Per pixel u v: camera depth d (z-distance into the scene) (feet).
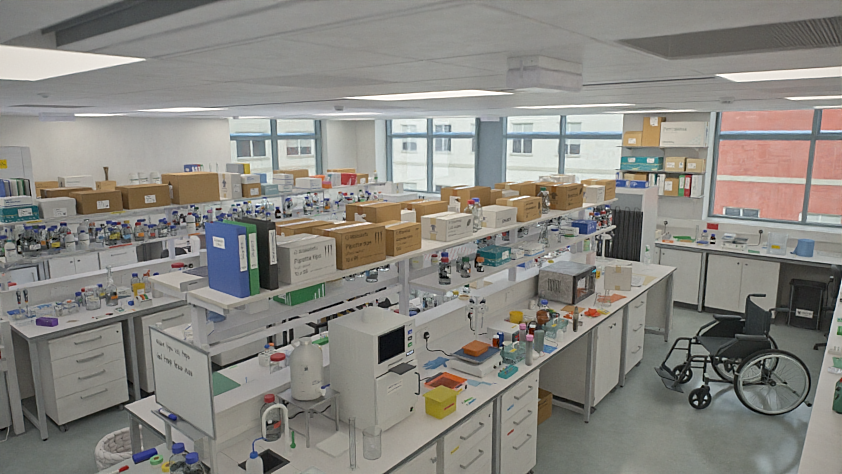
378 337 9.070
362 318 9.654
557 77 5.978
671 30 4.313
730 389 17.258
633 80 8.729
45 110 18.914
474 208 14.639
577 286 16.171
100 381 15.541
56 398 14.714
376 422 9.232
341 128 38.893
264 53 5.454
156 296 17.231
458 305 13.983
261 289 8.346
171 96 11.946
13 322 15.106
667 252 25.069
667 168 25.837
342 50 5.290
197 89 10.035
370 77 7.967
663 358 19.621
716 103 16.913
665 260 25.173
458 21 3.898
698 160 24.943
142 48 5.069
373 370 9.095
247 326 9.436
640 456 13.756
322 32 4.320
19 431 14.938
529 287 16.863
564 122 31.194
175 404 8.525
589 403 15.215
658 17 3.811
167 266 19.135
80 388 15.151
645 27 4.181
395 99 13.738
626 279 17.611
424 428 9.600
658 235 26.080
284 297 10.725
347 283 12.175
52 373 14.599
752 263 22.954
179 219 30.393
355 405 9.513
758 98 14.222
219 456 8.811
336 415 9.479
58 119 21.226
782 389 17.236
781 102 16.521
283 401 9.757
